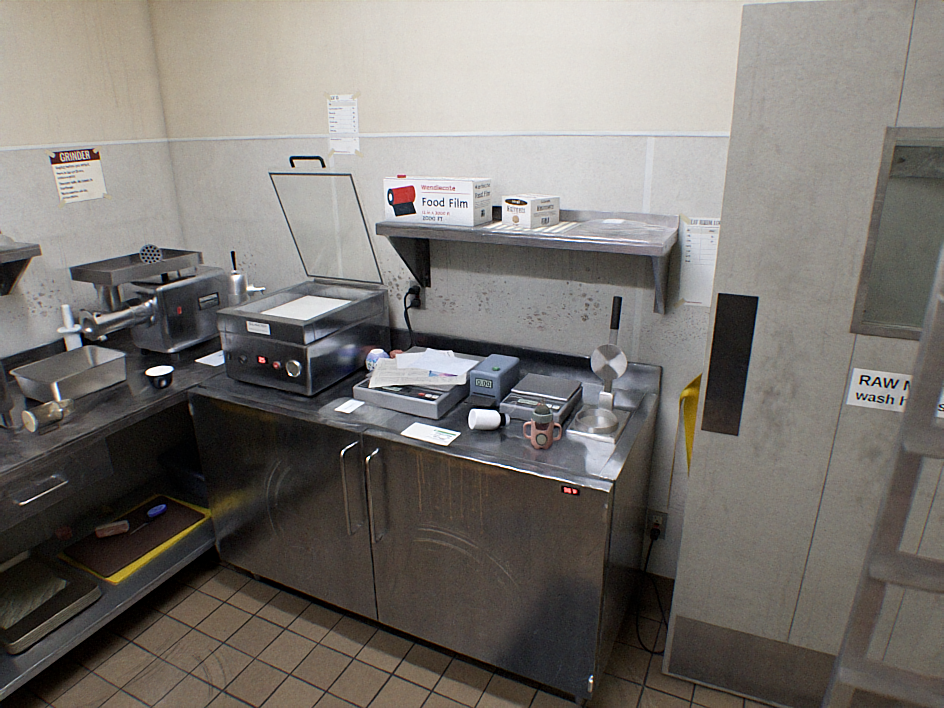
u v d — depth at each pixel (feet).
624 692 6.638
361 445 6.224
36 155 7.427
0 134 7.019
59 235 7.840
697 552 6.153
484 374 6.539
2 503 5.544
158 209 9.109
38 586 7.032
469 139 6.988
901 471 2.029
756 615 6.106
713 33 5.603
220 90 8.333
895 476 2.042
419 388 6.629
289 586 7.539
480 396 6.629
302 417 6.500
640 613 7.745
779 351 5.225
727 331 5.347
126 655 7.145
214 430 7.207
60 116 7.615
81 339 8.228
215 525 7.831
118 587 7.223
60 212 7.807
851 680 2.285
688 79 5.820
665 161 6.149
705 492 5.913
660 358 6.818
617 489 5.390
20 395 7.078
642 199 6.366
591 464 5.495
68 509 8.455
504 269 7.312
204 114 8.592
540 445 5.734
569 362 7.226
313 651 7.237
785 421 5.390
